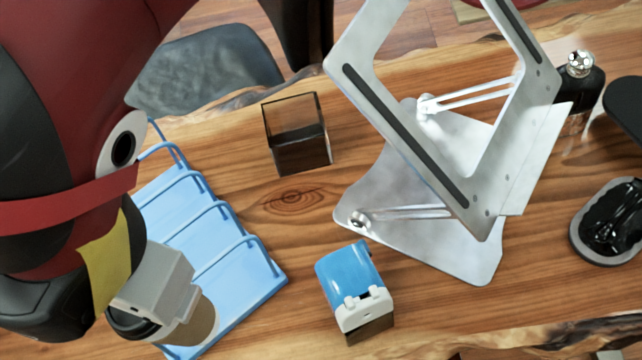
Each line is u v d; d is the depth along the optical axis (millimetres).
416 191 792
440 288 728
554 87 688
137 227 369
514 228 755
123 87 298
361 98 518
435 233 758
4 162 239
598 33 894
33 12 257
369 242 771
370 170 818
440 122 843
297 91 914
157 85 1380
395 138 540
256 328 733
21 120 242
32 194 254
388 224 773
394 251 761
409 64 912
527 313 699
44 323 321
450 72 894
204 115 920
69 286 328
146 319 420
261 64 1369
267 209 816
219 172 857
